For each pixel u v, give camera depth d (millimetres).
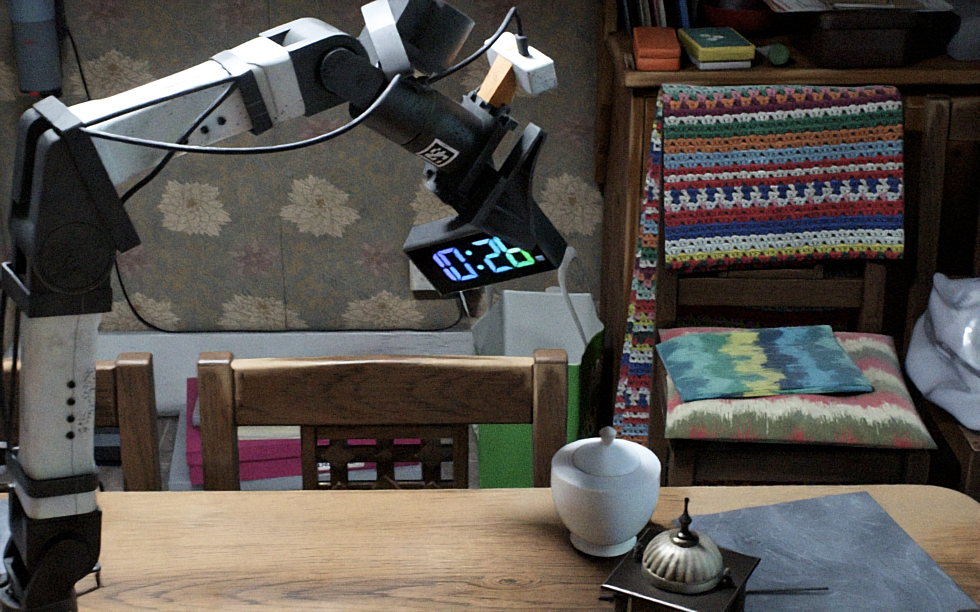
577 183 3112
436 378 1567
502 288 3205
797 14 2680
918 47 2696
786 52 2564
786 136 2461
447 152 1270
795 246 2532
